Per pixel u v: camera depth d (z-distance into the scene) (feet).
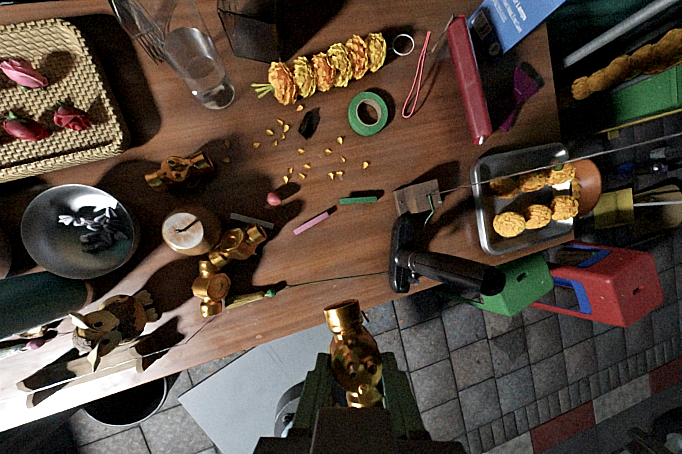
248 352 1.660
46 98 1.015
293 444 0.311
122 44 1.059
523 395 4.838
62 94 1.024
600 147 4.757
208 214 1.024
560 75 4.473
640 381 5.458
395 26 1.290
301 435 0.349
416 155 1.367
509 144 1.481
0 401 0.987
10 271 1.040
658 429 5.500
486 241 1.403
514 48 1.439
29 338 1.034
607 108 3.497
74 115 0.950
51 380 1.077
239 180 1.194
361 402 0.501
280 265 1.263
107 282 1.115
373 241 1.354
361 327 0.567
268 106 1.195
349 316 0.544
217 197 1.180
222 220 1.192
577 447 5.224
